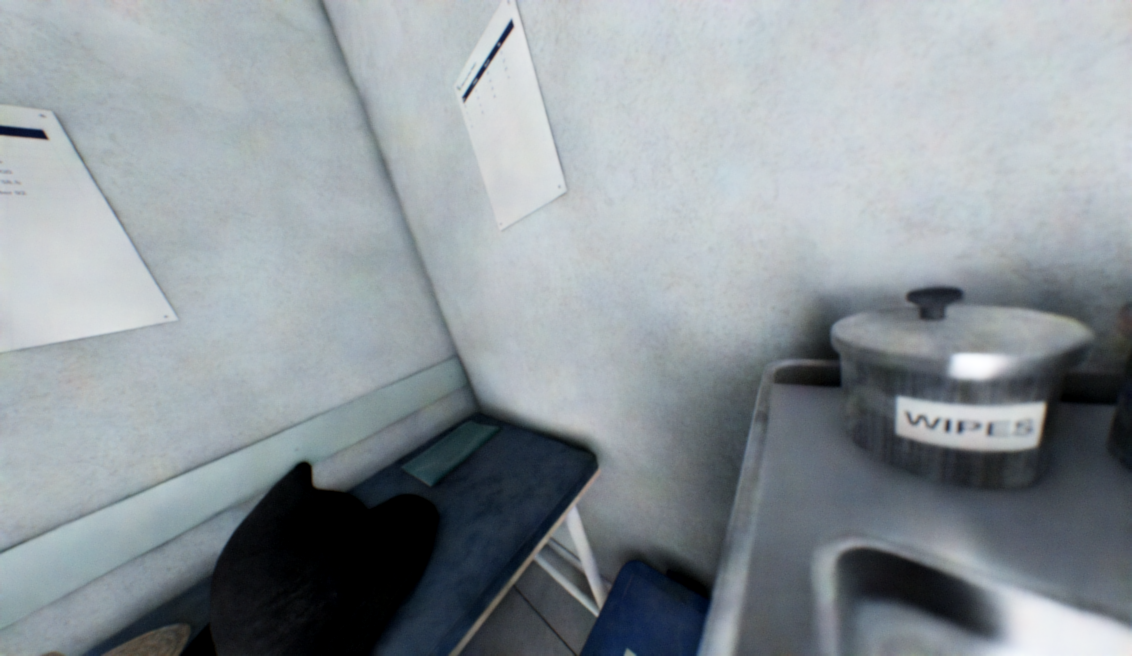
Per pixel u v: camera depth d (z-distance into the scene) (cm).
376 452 75.8
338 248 72.2
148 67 50.3
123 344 47.0
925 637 9.5
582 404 58.6
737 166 27.0
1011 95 16.3
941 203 19.6
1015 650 8.4
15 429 39.4
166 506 48.6
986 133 17.4
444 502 53.6
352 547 38.3
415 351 85.7
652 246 35.9
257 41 61.9
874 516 14.1
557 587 91.0
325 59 71.6
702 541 49.7
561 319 53.1
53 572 40.2
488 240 59.7
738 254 29.8
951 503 13.6
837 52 20.2
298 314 65.4
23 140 40.9
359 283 75.4
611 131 33.9
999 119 16.9
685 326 36.9
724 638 9.2
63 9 43.9
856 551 10.8
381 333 78.8
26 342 40.3
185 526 50.0
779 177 25.2
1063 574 10.2
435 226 73.7
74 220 43.9
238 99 59.3
